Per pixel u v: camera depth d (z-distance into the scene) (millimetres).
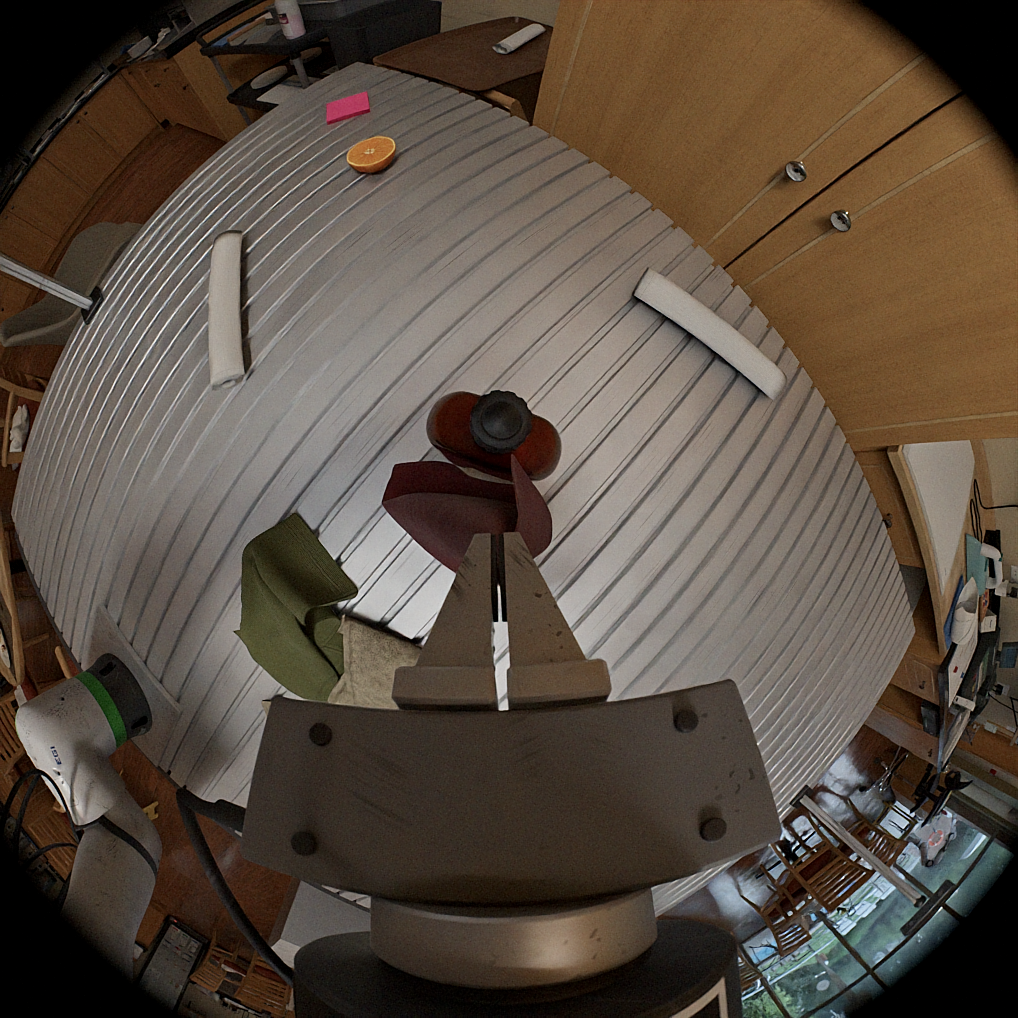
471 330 386
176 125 857
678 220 466
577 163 387
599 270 398
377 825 56
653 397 411
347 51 382
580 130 401
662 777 64
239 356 335
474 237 380
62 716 164
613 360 404
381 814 58
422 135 360
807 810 1633
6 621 360
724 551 431
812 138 177
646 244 404
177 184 966
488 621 114
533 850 53
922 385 303
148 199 935
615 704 80
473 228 379
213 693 367
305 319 364
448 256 378
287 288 358
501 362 391
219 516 363
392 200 366
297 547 370
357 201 360
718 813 54
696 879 485
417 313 380
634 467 412
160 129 803
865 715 512
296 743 69
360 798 60
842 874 906
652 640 426
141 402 337
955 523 476
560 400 400
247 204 336
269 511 371
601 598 418
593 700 92
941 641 527
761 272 433
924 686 669
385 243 369
